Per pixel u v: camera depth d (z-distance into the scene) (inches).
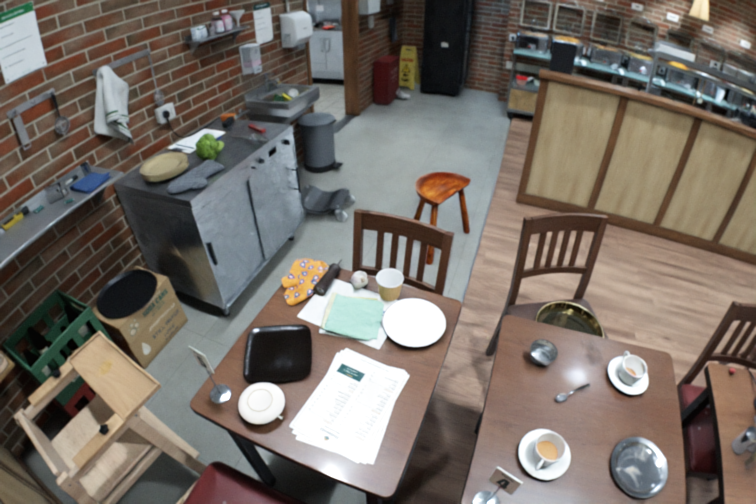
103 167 68.92
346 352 46.04
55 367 56.86
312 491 58.95
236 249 83.10
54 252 61.95
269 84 113.88
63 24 50.29
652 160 99.55
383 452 36.62
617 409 38.75
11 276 53.64
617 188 109.30
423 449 64.92
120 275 77.59
